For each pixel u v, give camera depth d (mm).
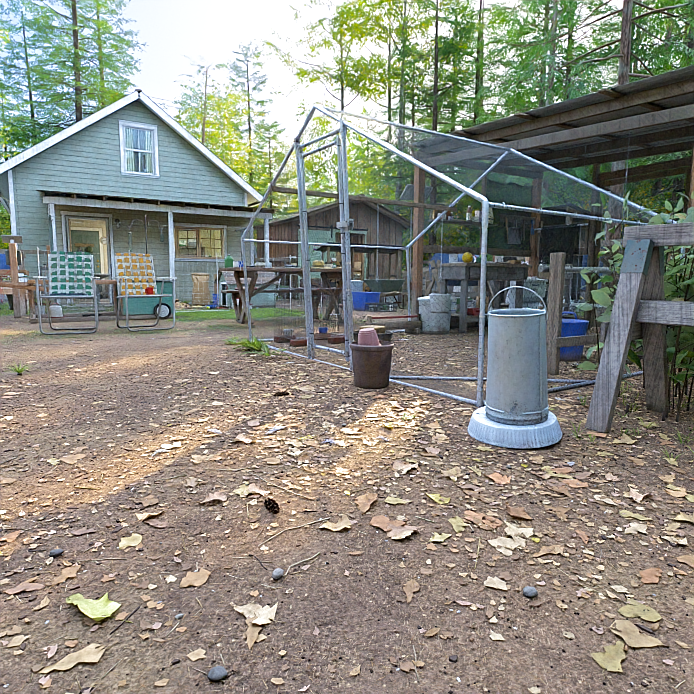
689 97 3910
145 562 1112
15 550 1151
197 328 6074
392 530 1258
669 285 2343
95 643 862
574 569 1097
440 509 1379
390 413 2283
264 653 846
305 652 851
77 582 1038
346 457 1742
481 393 2416
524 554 1160
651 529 1280
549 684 786
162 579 1051
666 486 1538
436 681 791
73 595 985
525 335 1840
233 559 1127
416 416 2257
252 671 809
